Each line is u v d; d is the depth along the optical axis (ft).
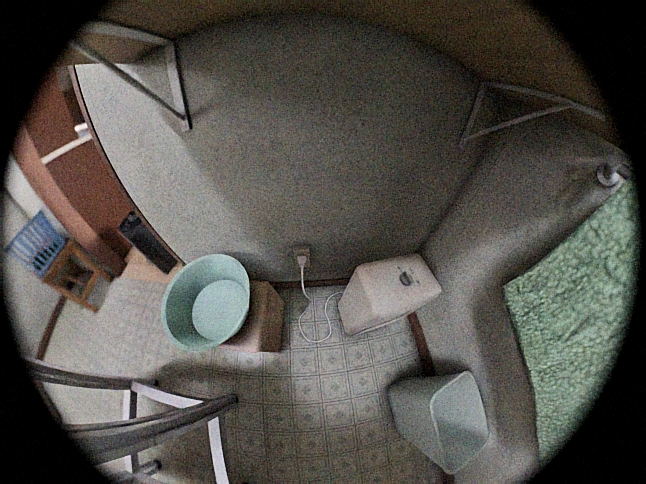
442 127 0.632
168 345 1.206
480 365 0.629
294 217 1.109
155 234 1.016
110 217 1.554
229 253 1.360
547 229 0.325
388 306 0.863
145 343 1.096
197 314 1.043
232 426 0.764
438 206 1.137
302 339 1.577
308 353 1.467
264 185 0.882
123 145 0.420
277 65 0.409
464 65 0.301
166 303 0.823
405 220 1.242
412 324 1.646
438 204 1.119
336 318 1.779
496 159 0.611
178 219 0.962
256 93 0.493
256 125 0.612
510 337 0.473
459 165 0.823
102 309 1.077
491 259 0.748
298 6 0.181
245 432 0.747
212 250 1.300
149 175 0.637
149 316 1.375
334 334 1.637
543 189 0.322
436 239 1.364
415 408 0.649
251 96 0.499
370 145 0.747
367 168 0.858
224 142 0.642
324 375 1.300
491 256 0.749
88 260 0.994
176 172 0.690
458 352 0.895
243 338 0.991
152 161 0.581
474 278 0.895
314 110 0.593
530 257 0.441
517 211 0.527
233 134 0.622
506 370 0.399
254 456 0.557
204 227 1.070
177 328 0.777
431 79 0.431
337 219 1.166
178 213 0.921
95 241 1.106
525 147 0.368
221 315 1.080
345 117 0.628
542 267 0.269
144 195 0.726
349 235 1.326
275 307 1.494
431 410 0.494
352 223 1.215
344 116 0.623
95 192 1.107
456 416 0.524
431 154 0.778
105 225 1.434
